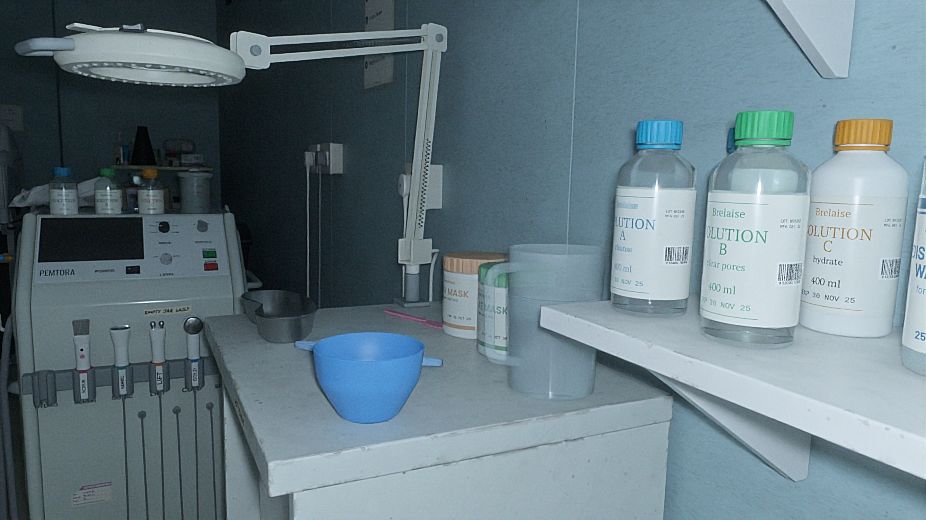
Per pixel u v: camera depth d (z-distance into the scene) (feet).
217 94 14.969
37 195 5.332
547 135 2.985
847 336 1.485
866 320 1.463
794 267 1.334
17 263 4.674
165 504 4.987
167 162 13.668
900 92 1.598
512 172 3.278
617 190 1.676
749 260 1.332
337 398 1.887
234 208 13.145
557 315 1.693
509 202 3.316
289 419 1.950
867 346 1.403
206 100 14.884
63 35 13.529
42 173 13.272
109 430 4.747
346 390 1.850
